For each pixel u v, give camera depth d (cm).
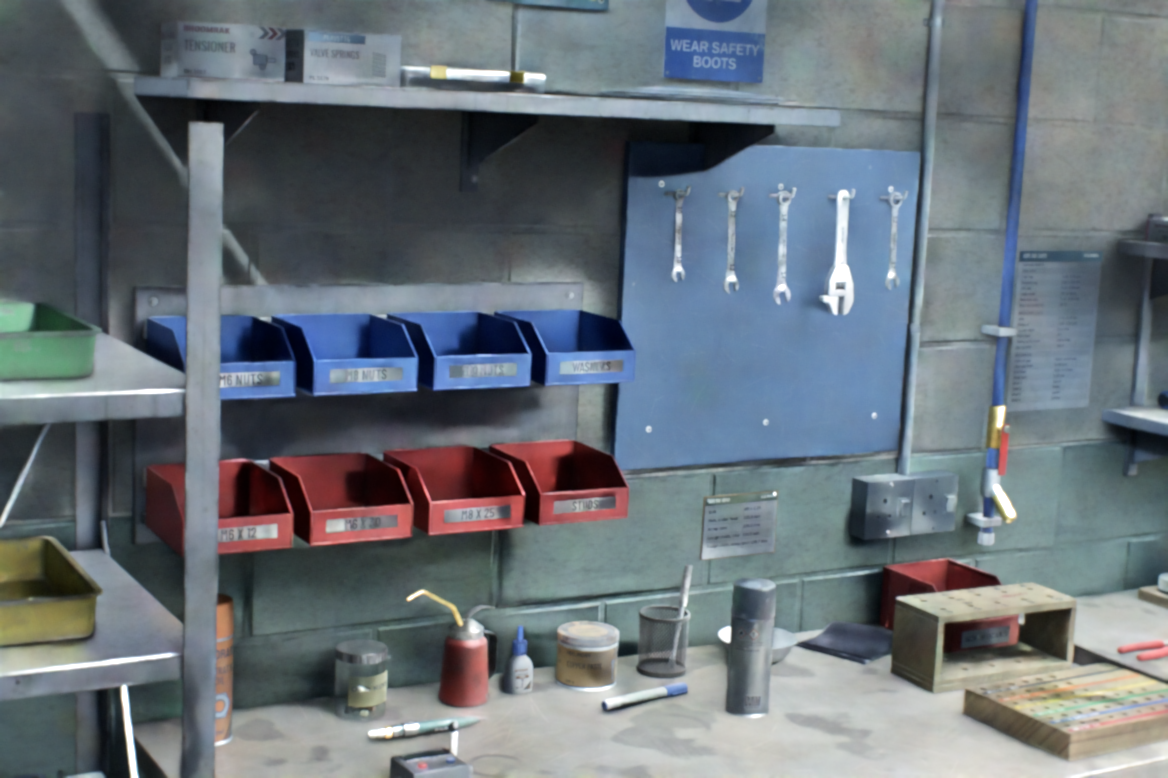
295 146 242.8
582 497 252.7
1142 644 300.3
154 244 235.1
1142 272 330.5
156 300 234.8
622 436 274.2
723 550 291.0
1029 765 243.8
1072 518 332.0
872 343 296.5
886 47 291.7
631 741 246.0
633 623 284.7
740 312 281.7
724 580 292.6
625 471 279.1
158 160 233.6
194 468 190.8
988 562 322.8
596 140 266.7
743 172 277.6
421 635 265.3
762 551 295.2
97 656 191.6
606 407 275.5
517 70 258.2
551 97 234.7
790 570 299.4
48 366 191.0
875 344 296.9
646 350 273.8
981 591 286.5
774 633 290.1
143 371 200.4
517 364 243.8
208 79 210.9
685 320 276.6
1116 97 320.0
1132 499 339.4
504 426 265.3
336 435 251.6
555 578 275.7
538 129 261.5
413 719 250.8
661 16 268.9
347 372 231.0
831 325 291.5
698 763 238.7
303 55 223.3
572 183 265.8
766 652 256.9
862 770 239.0
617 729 250.5
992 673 278.0
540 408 267.9
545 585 275.0
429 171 253.7
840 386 294.5
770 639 257.2
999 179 309.0
